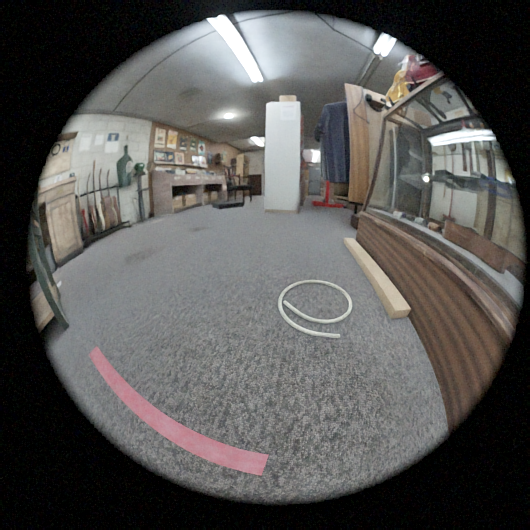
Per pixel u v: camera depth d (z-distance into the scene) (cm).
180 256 73.1
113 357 17.1
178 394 16.9
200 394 18.3
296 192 186.1
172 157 251.3
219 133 332.8
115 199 129.0
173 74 56.7
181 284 50.7
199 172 316.7
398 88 30.0
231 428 13.2
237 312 40.6
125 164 137.8
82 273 44.6
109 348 18.6
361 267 64.1
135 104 75.5
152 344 25.8
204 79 91.9
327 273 60.7
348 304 43.4
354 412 14.9
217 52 43.8
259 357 28.2
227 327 35.4
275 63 78.7
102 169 99.4
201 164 364.2
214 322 36.4
